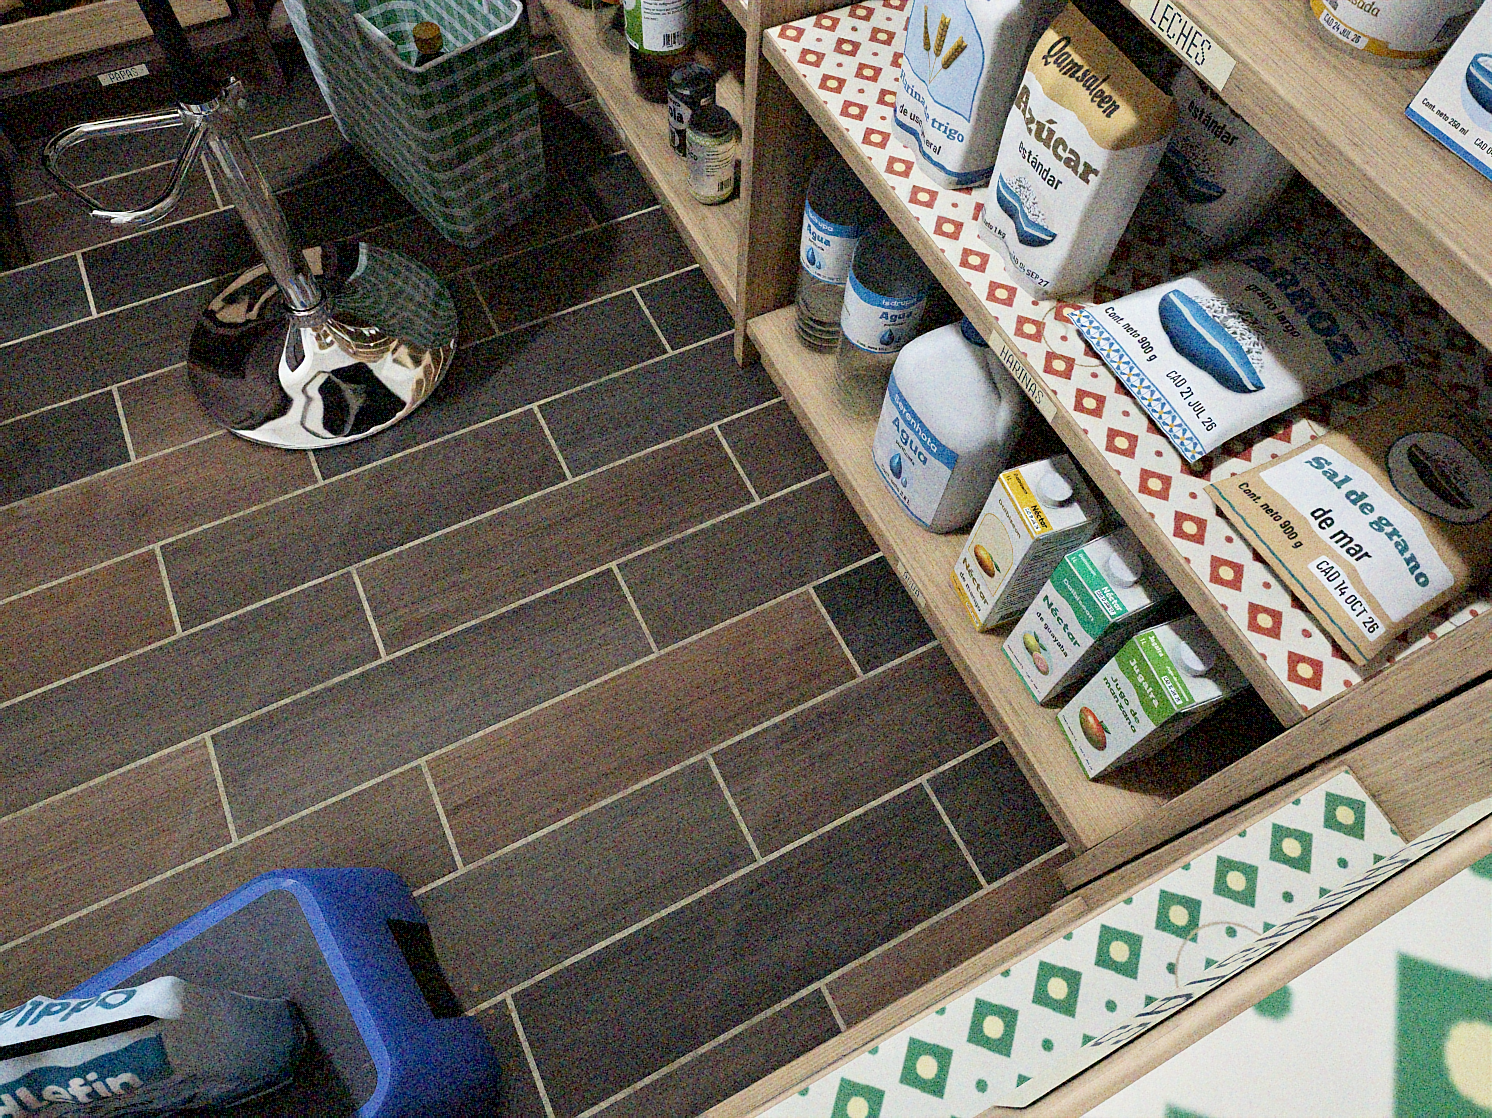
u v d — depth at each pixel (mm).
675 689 1169
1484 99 442
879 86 912
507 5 1299
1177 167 808
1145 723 890
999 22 717
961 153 821
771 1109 481
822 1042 999
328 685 1156
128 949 1016
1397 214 453
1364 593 650
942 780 1129
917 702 1171
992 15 717
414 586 1219
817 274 1159
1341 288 784
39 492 1262
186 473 1283
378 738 1128
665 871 1071
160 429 1313
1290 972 133
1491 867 140
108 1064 573
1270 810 559
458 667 1172
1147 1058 128
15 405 1322
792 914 1055
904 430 1079
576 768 1120
